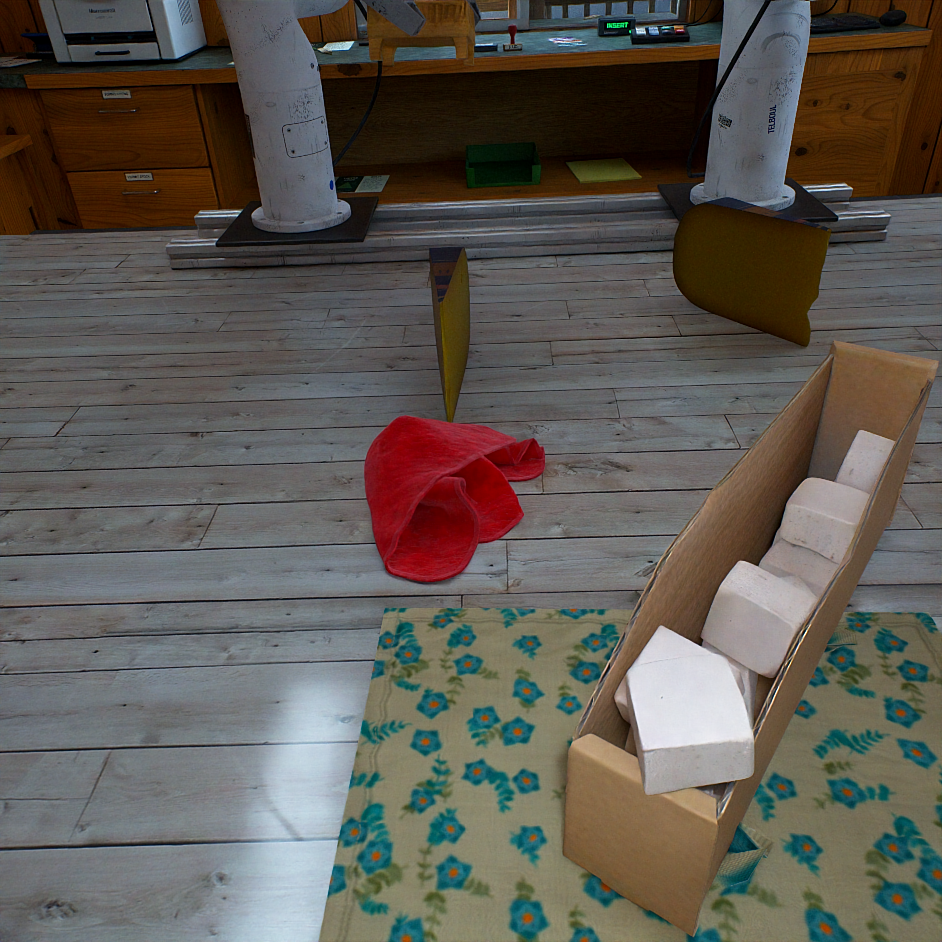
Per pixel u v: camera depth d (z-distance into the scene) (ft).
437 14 1.861
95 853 1.223
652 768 0.937
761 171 3.214
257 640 1.571
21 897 1.174
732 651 1.275
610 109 9.901
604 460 2.041
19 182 8.344
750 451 1.377
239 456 2.131
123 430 2.271
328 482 2.012
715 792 1.079
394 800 1.267
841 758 1.298
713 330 2.650
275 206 3.320
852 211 3.278
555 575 1.689
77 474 2.092
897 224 3.424
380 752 1.341
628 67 9.653
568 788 1.082
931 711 1.367
